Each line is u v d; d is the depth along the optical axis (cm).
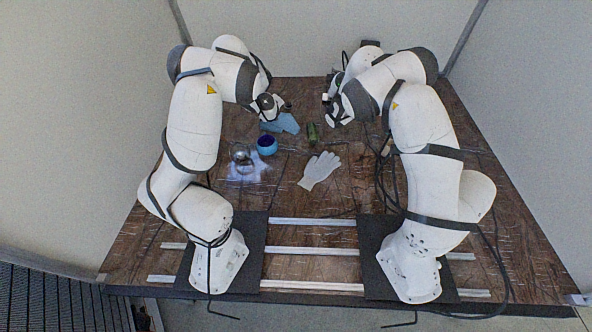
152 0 107.6
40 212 64.2
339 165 105.8
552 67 81.9
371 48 55.9
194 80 45.3
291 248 82.3
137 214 95.3
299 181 100.8
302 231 88.1
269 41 136.0
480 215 48.6
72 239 73.0
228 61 50.9
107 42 84.4
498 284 74.6
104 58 83.2
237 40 58.3
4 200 56.6
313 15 123.9
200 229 49.3
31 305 76.0
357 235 86.3
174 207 50.5
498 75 105.6
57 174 68.4
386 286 73.2
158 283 78.8
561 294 72.3
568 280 74.6
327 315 134.9
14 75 58.2
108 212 85.8
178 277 77.2
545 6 84.7
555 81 80.8
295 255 82.7
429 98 42.0
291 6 121.0
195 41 138.0
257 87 54.2
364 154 110.2
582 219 72.2
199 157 48.5
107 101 84.7
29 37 61.1
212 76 50.0
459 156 44.4
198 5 122.7
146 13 103.9
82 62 75.3
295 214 92.5
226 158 112.0
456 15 120.8
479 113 117.3
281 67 148.8
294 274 78.9
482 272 77.0
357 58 56.5
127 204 94.7
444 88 139.4
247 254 80.6
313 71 150.0
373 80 48.8
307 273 78.9
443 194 45.2
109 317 101.7
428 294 70.6
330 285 74.8
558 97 79.8
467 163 104.6
